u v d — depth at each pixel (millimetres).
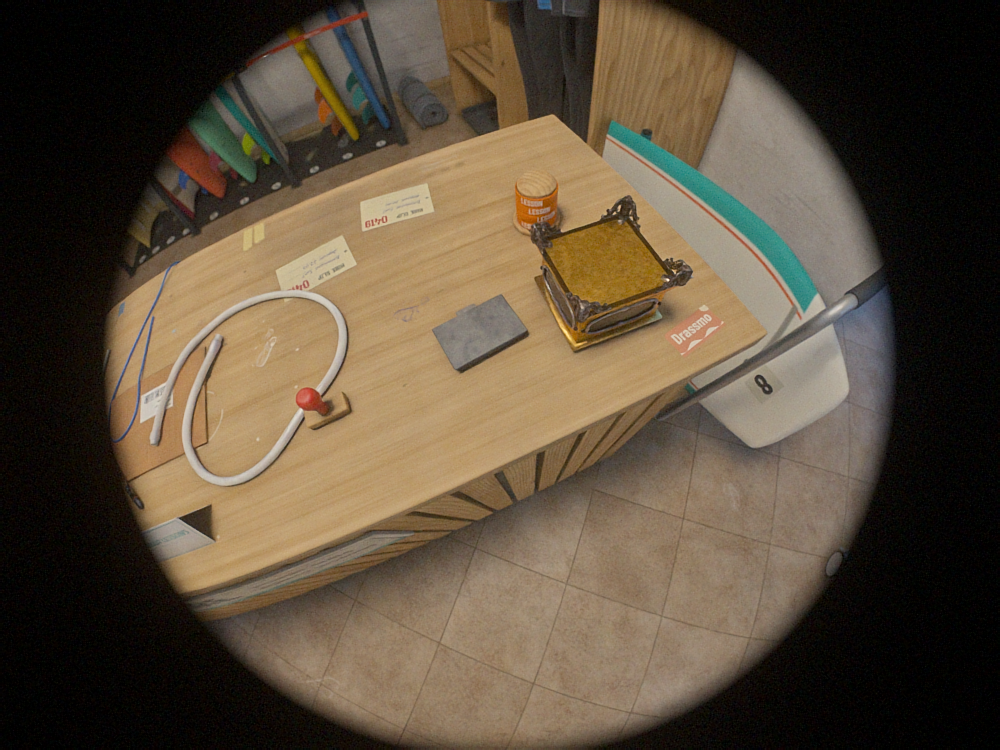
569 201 568
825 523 1068
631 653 980
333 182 2167
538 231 398
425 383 442
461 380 440
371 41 1678
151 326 536
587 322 398
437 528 885
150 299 572
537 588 1095
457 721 925
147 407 459
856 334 1380
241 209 2166
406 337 476
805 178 1002
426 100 2220
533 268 510
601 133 1105
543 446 397
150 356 509
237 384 467
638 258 402
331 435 421
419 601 1103
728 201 782
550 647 1012
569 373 431
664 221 532
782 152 1038
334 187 2140
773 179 1126
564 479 1243
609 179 586
